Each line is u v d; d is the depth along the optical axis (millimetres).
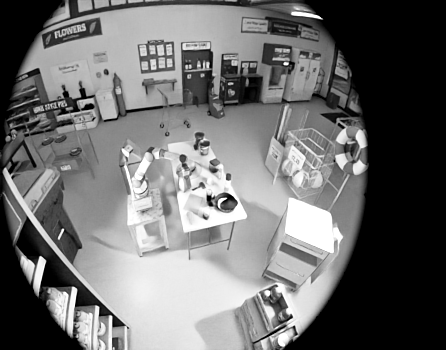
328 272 1840
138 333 1559
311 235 1354
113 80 5115
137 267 2089
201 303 1771
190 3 4592
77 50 4622
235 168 3481
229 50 5555
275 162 3149
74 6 3953
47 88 4929
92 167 3678
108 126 5219
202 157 2508
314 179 2419
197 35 5135
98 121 5526
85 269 2050
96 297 1047
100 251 2245
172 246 2294
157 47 5083
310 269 1444
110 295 1833
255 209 2696
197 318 1662
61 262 771
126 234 2446
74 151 3141
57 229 1832
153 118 5518
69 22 4160
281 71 5603
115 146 4301
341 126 4855
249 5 4467
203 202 1875
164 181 3265
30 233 629
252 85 5983
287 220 1491
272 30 5382
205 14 4848
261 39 5524
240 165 3548
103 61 4964
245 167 3493
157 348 1461
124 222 2602
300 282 1598
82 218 2661
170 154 1434
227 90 5724
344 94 5698
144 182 1807
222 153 3898
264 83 5964
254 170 3412
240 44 5508
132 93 5679
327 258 1397
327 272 1844
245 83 5773
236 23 5129
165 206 2813
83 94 5120
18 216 520
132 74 5365
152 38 4937
